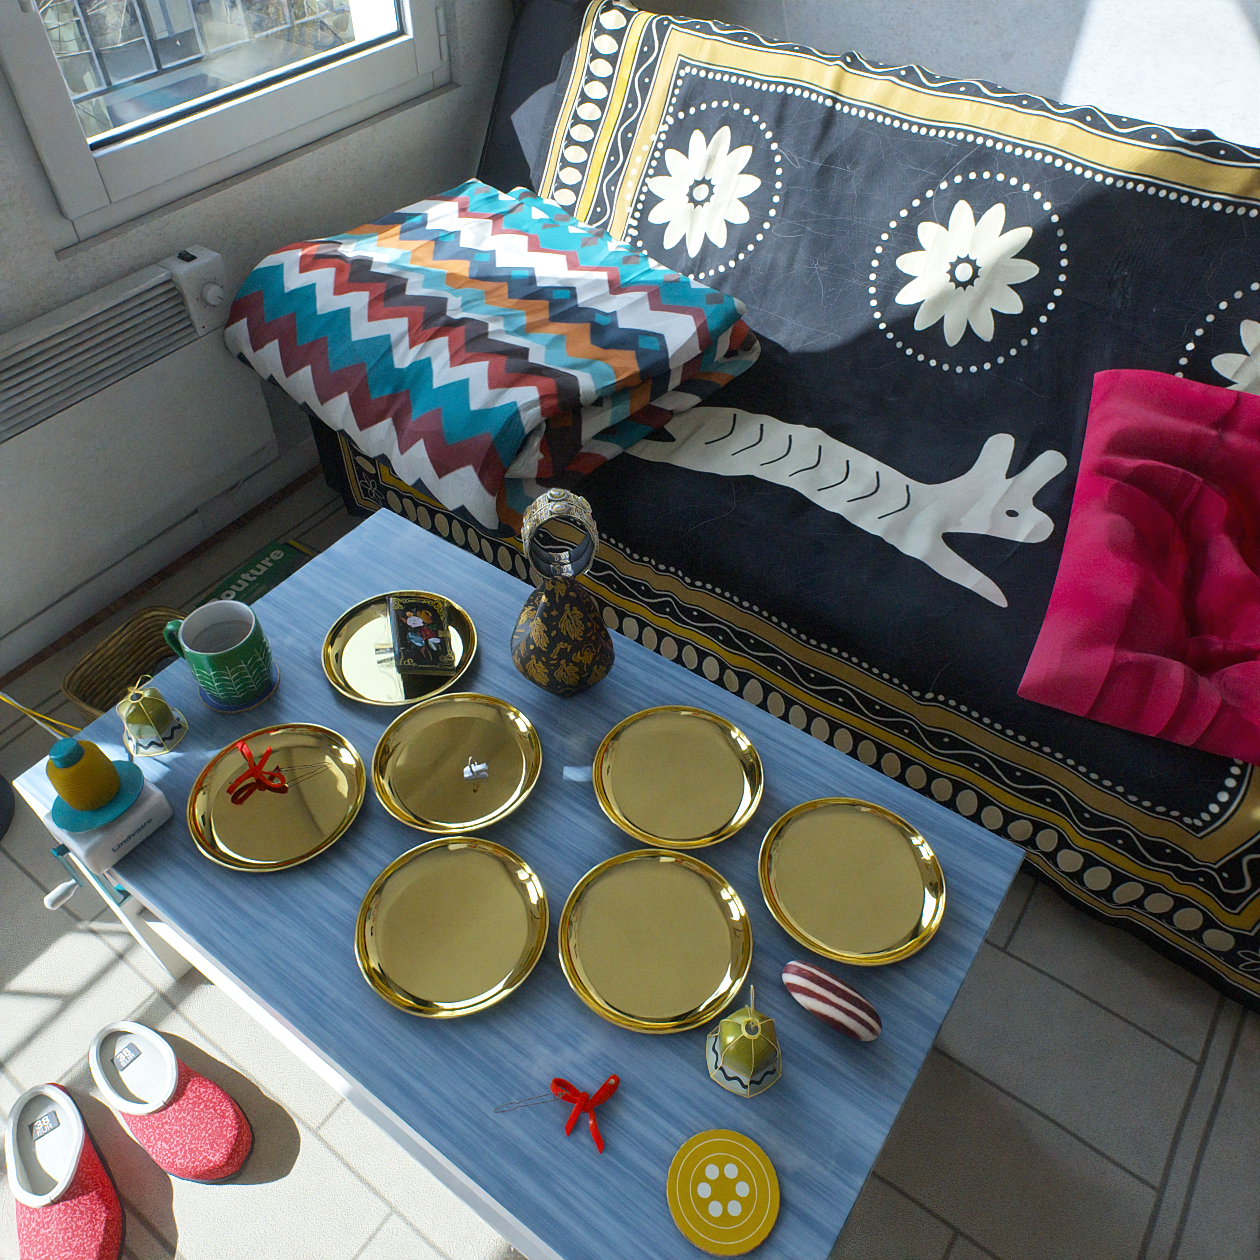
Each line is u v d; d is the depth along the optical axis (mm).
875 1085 836
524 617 1064
